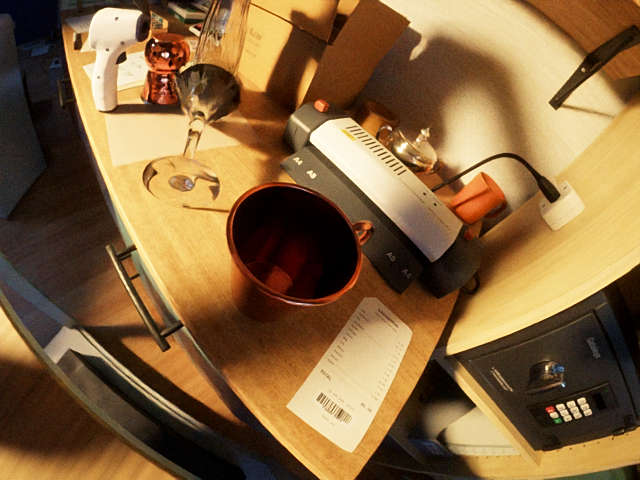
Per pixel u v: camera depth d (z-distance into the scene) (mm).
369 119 531
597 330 181
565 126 348
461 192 493
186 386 793
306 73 403
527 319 217
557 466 226
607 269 142
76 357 511
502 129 447
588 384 195
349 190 345
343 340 243
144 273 495
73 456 118
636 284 287
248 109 421
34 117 1093
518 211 459
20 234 762
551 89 338
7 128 594
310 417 187
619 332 158
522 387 278
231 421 780
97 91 255
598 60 224
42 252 788
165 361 814
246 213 185
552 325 227
